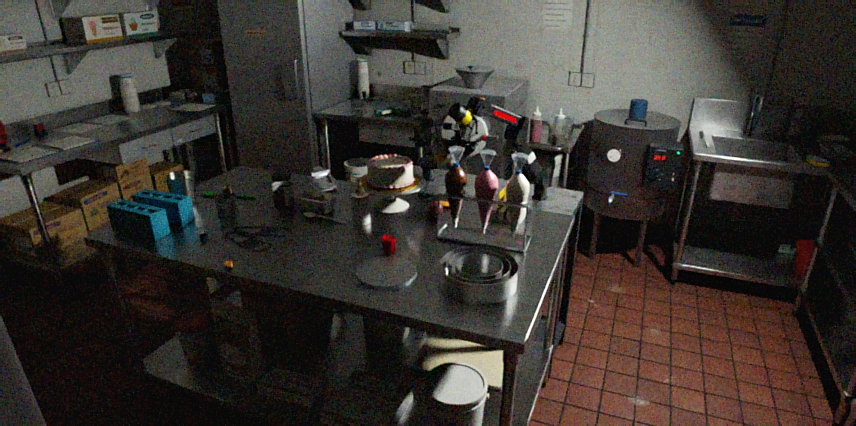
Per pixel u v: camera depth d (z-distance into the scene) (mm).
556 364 2762
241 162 4342
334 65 4136
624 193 3421
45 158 2976
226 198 2247
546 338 2476
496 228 2141
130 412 2425
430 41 4134
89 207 3608
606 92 3801
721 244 3652
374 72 4412
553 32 3774
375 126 3836
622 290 3415
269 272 1819
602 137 3410
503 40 3926
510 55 3951
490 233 2096
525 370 2361
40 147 3152
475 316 1590
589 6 3605
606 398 2533
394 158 2321
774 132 3464
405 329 2549
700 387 2593
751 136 3435
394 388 2155
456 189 1975
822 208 3560
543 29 3790
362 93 4276
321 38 3912
